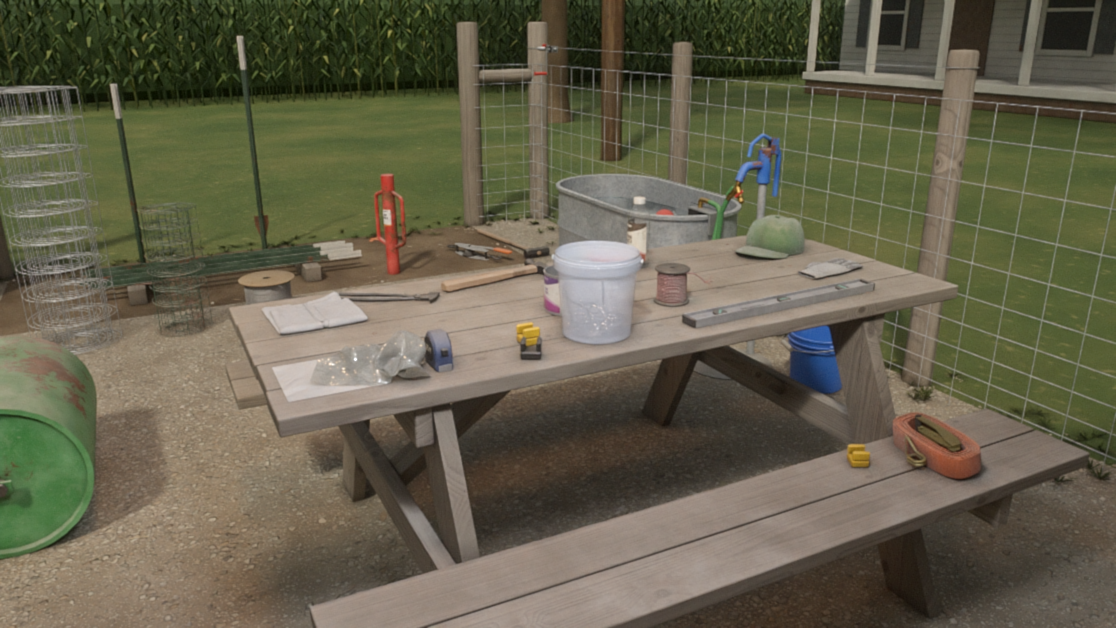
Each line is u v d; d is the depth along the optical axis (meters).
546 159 6.412
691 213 3.935
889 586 2.212
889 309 2.164
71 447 2.369
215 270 4.804
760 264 2.471
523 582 1.557
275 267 5.251
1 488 2.270
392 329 1.958
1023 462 1.969
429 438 1.679
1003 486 1.876
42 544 2.395
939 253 3.276
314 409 1.550
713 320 1.972
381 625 1.446
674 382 3.008
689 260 2.519
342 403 1.575
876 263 2.477
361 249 5.663
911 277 2.337
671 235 3.851
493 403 2.085
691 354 2.883
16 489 2.335
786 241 2.542
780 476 1.917
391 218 4.971
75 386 2.643
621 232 4.019
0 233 4.955
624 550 1.651
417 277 5.020
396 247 5.026
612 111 9.104
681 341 1.880
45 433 2.327
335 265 5.286
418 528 1.796
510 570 1.592
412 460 2.039
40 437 2.324
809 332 3.539
